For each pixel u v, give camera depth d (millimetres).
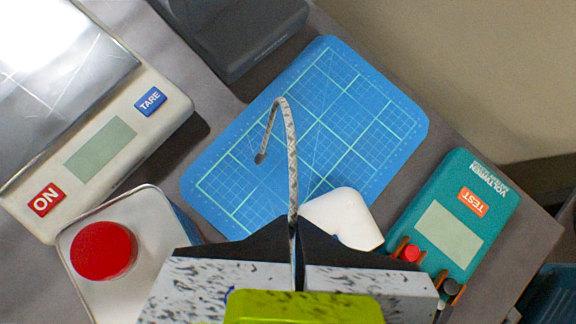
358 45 493
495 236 435
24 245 395
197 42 428
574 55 614
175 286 106
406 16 796
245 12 437
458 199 437
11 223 398
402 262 129
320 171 450
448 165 445
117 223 217
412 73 912
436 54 816
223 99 455
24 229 398
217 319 97
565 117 709
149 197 236
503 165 927
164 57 455
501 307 449
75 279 222
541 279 593
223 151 439
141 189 237
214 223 422
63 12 406
